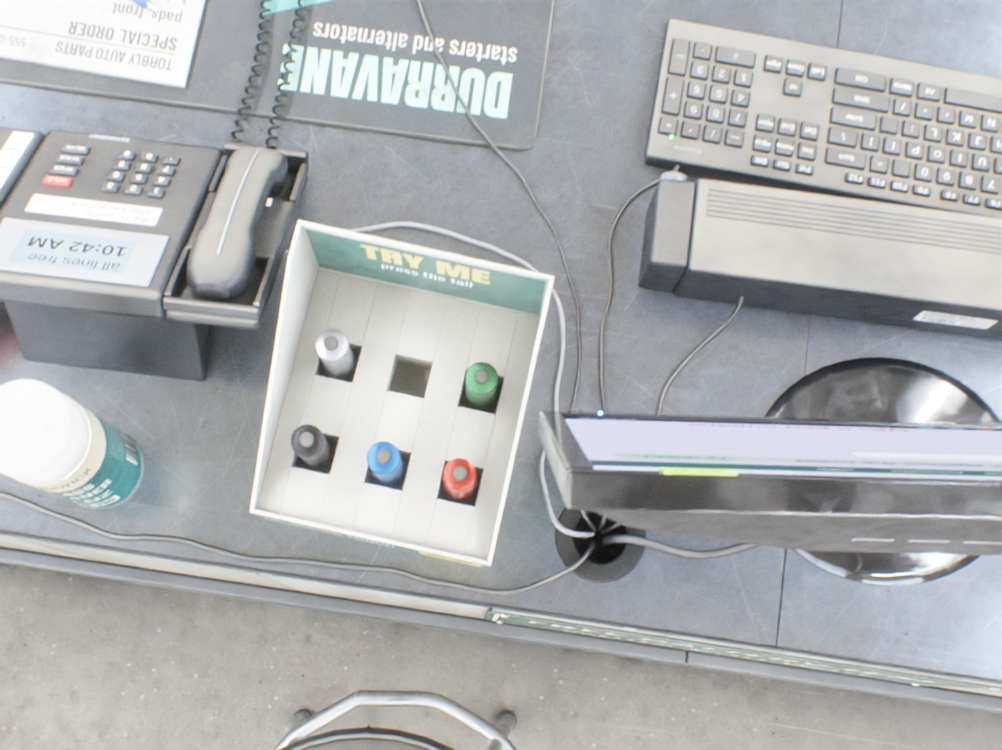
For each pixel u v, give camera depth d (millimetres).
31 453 882
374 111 1147
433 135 1144
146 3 1147
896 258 1049
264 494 1043
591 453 776
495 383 1010
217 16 1161
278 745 1754
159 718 2006
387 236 1128
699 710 2029
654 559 1078
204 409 1093
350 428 1056
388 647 2036
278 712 2012
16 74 1145
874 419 1090
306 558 1068
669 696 2032
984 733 2033
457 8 1168
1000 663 1068
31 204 1033
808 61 1157
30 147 1093
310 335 1071
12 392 890
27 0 1154
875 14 1182
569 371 1108
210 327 1108
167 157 1091
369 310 1076
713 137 1131
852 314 1102
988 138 1144
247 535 1073
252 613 2041
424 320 1076
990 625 1074
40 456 882
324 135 1145
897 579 1071
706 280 1062
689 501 686
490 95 1152
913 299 1044
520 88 1155
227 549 1071
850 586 1077
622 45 1169
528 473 1089
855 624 1071
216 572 1235
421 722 2015
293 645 2033
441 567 1072
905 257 1050
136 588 2044
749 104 1144
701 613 1070
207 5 1163
